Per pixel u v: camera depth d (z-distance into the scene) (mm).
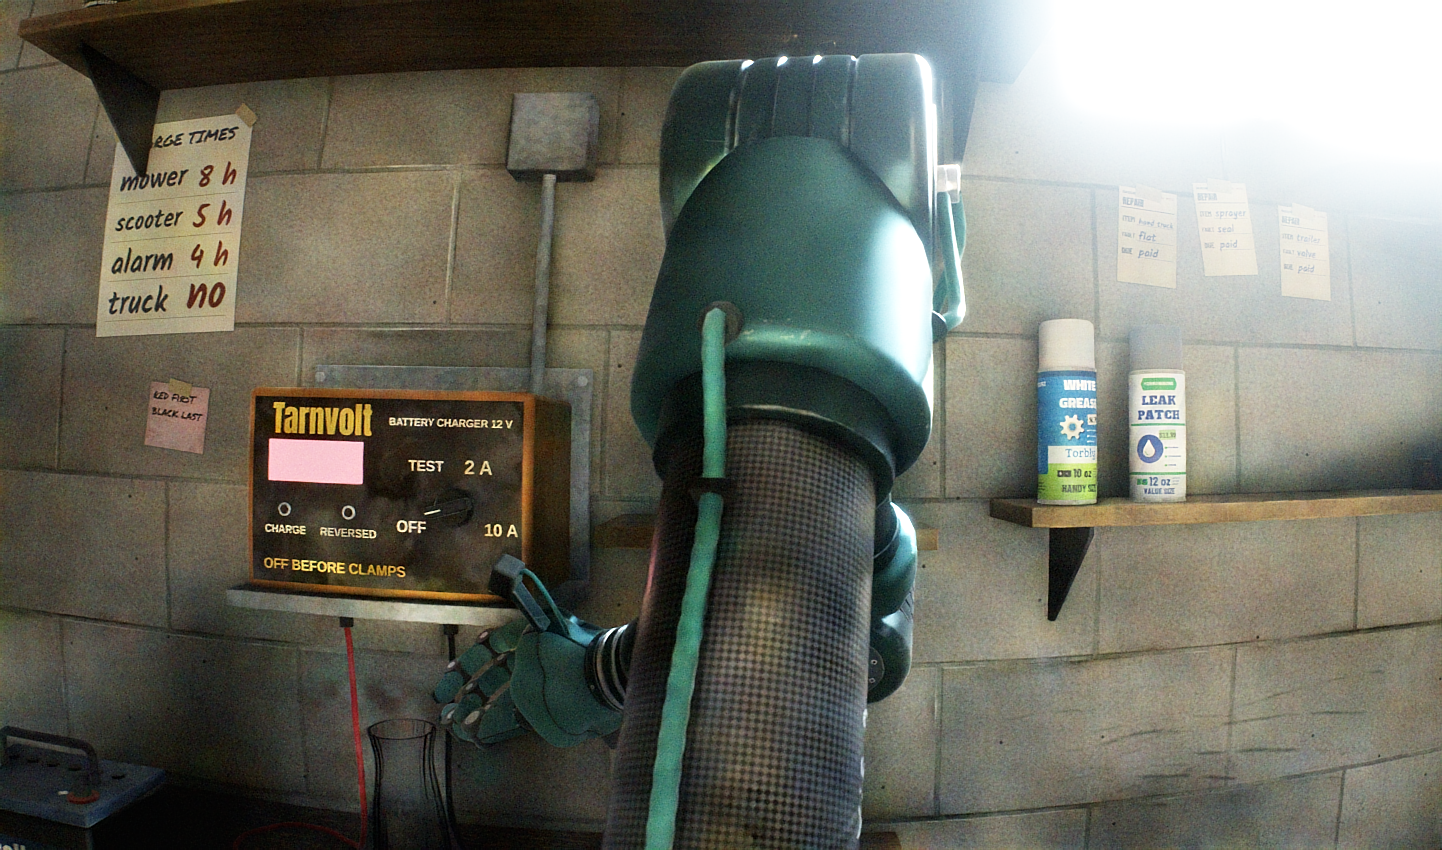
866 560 243
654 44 977
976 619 1034
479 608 777
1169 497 938
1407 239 1149
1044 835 1022
